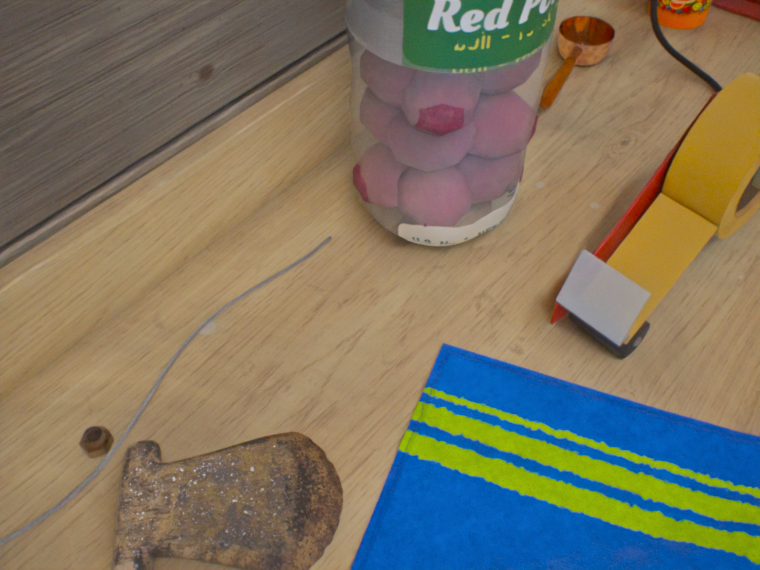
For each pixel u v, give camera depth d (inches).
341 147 29.05
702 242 21.46
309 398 21.69
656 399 21.65
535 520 19.20
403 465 20.21
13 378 21.56
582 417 21.16
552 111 30.50
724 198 20.72
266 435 20.92
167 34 21.11
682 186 21.53
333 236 25.93
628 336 20.86
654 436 20.76
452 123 20.67
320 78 25.97
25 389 21.91
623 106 30.71
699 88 31.51
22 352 21.35
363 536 18.94
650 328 23.32
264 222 26.38
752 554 18.22
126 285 23.36
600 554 18.47
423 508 19.42
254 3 23.13
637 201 21.83
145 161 22.96
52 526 19.23
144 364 22.48
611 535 18.93
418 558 18.58
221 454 19.58
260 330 23.30
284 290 24.35
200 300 24.08
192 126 24.07
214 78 23.34
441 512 19.35
